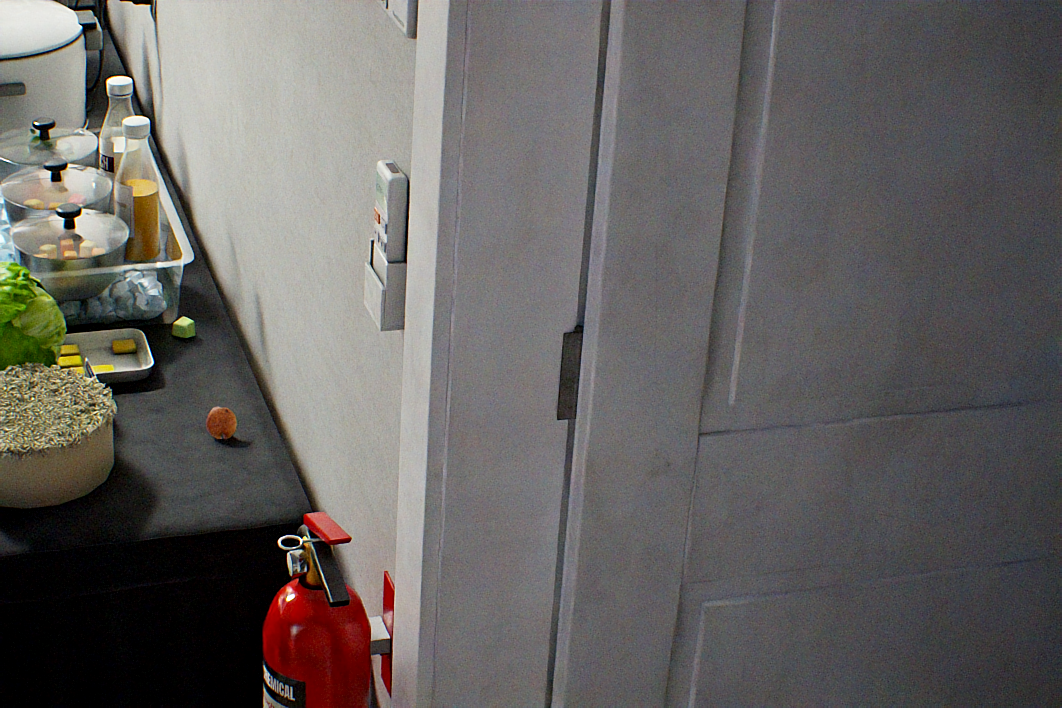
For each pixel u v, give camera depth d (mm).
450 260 1734
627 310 1763
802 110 1724
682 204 1730
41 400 2281
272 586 2267
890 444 1923
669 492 1870
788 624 1994
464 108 1667
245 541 2227
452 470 1828
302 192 2318
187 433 2400
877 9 1700
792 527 1934
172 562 2206
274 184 2474
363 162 2021
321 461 2352
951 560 2030
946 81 1755
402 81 1849
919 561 2017
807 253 1795
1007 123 1795
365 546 2171
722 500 1893
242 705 2326
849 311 1838
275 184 2468
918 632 2055
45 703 2235
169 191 3069
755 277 1790
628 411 1813
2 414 2247
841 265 1812
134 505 2244
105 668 2242
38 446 2183
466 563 1882
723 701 2016
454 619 1908
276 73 2405
